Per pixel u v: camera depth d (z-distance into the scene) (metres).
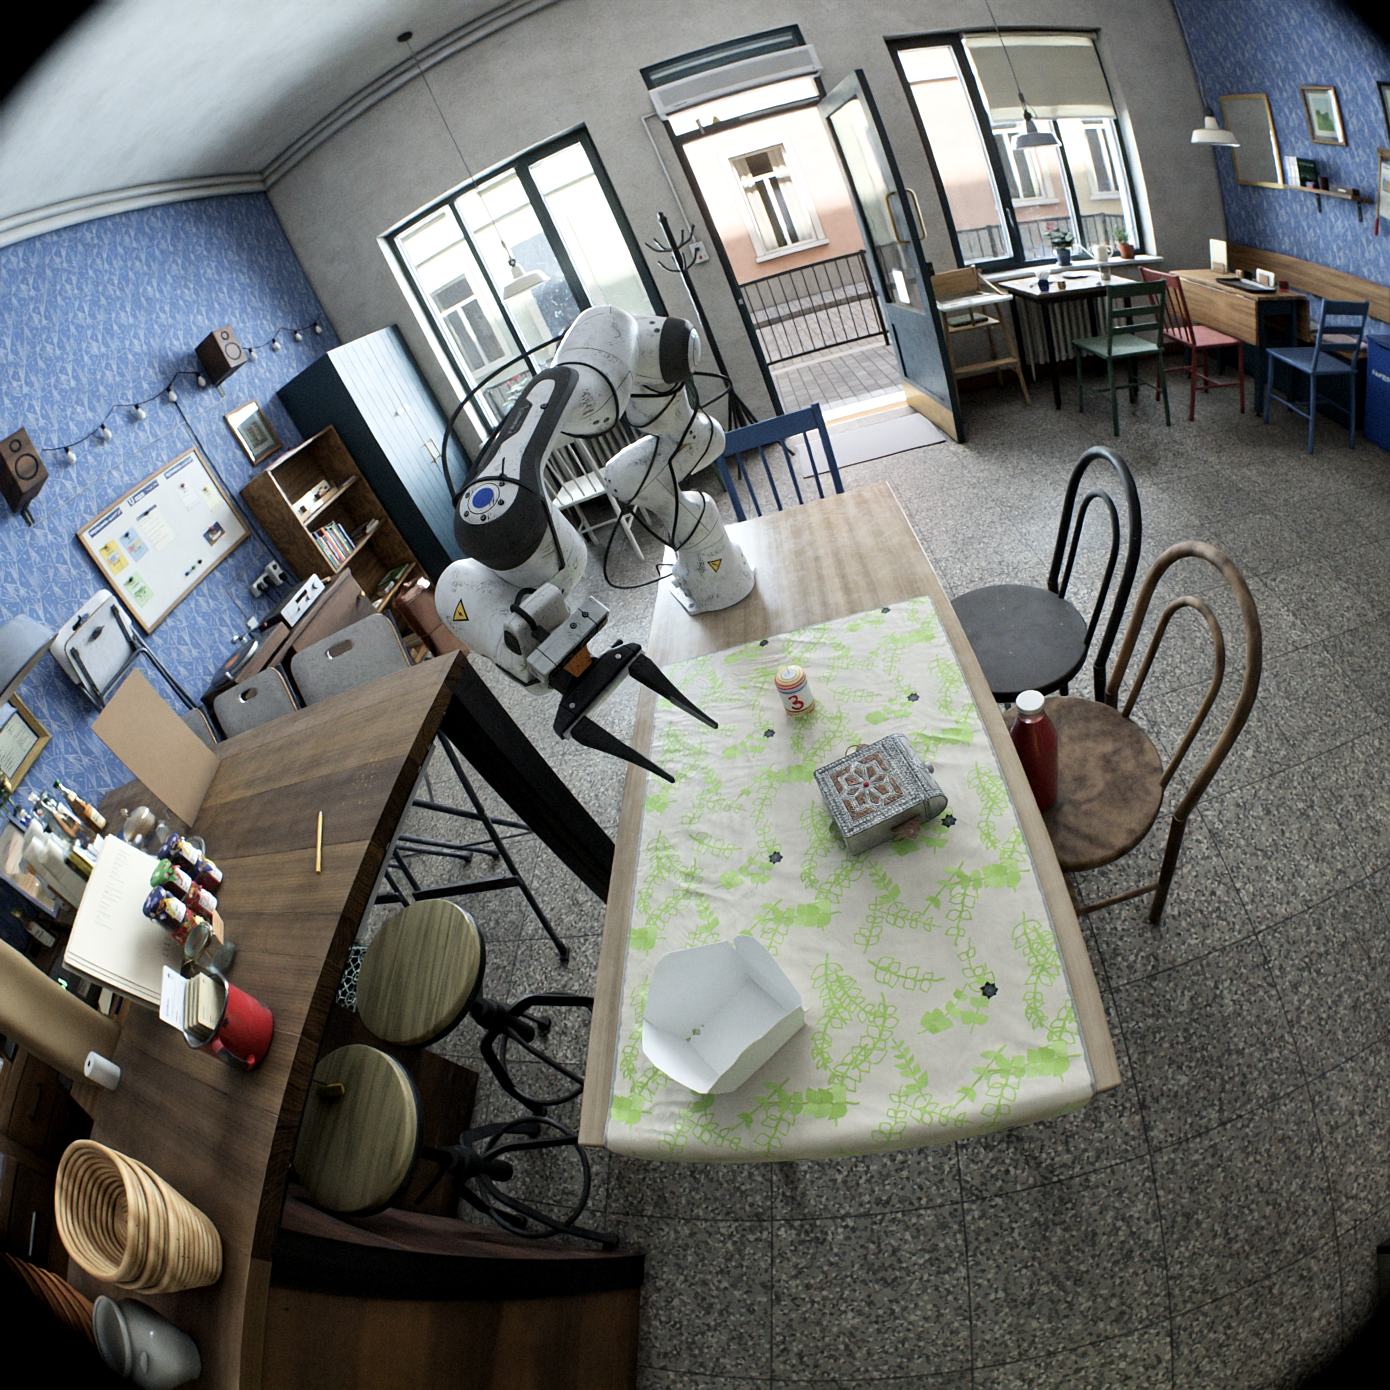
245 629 2.491
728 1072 0.511
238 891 0.771
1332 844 0.984
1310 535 1.685
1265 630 1.516
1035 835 0.680
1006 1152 0.899
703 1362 0.705
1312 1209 0.454
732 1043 0.623
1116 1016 1.010
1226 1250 0.508
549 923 1.613
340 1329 0.326
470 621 0.608
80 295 1.370
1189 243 2.707
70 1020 0.586
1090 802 0.973
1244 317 2.076
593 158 2.838
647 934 0.775
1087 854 0.904
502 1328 0.532
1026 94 2.330
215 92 1.232
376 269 3.111
